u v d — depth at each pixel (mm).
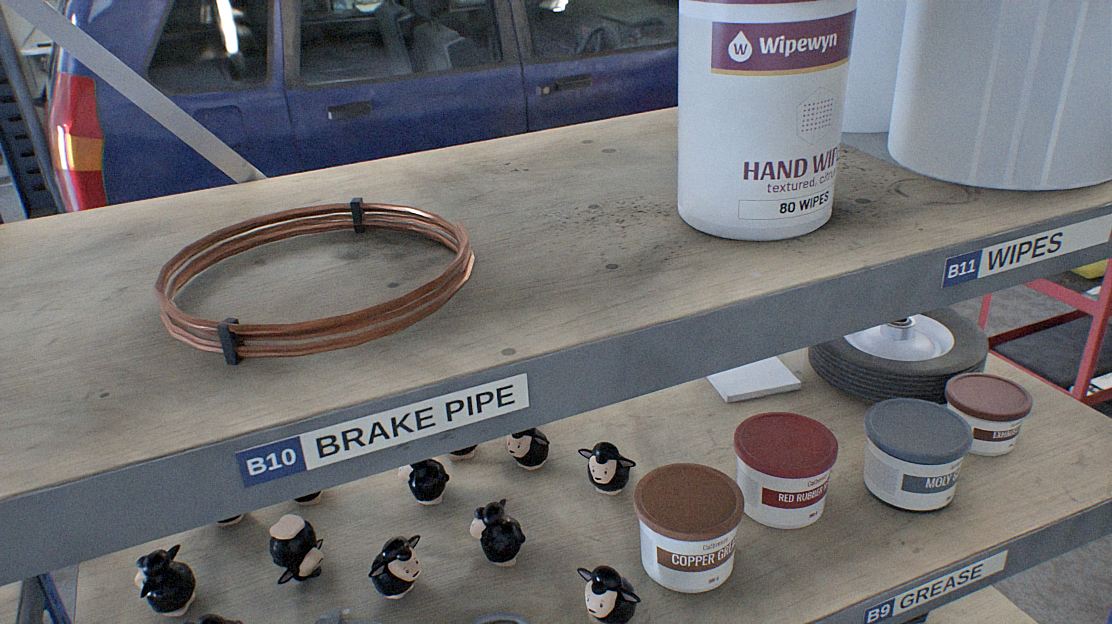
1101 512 879
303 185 829
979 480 911
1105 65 659
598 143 895
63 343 570
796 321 598
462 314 575
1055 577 2381
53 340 575
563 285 605
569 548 855
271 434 474
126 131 2855
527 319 563
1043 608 2290
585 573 763
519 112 3323
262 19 6225
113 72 769
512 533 825
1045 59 660
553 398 541
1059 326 3220
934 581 807
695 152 646
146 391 511
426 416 508
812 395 1066
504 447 1008
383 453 508
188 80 3280
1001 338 3201
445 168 851
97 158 2880
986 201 695
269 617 799
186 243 714
